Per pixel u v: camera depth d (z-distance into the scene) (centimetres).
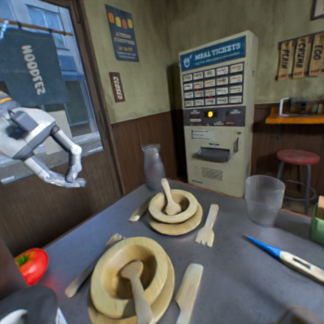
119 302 20.2
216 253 28.5
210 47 140.5
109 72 141.9
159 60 192.2
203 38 176.7
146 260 26.9
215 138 165.0
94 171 151.4
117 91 149.4
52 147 123.2
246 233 31.6
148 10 170.7
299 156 133.3
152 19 176.5
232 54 132.0
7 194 101.5
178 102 221.9
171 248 30.5
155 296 20.4
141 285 21.5
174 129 232.2
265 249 27.6
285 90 148.0
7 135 24.4
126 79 158.9
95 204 156.0
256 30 147.2
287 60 138.7
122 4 146.5
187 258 28.2
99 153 152.1
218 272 25.4
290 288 22.3
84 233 36.8
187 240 31.7
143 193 49.6
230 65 135.7
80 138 675.3
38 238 122.1
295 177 164.9
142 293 20.1
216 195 44.3
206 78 151.1
